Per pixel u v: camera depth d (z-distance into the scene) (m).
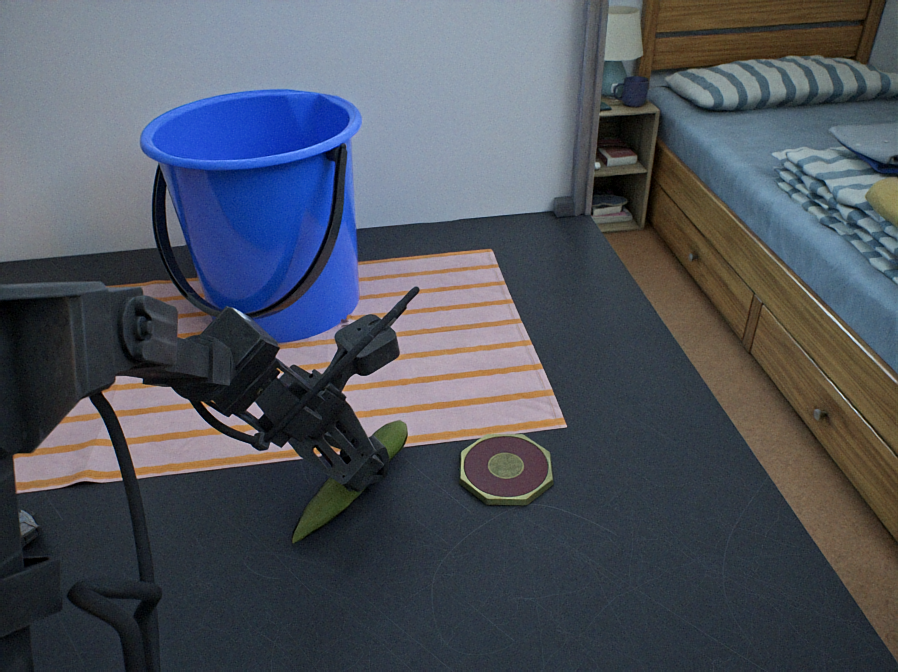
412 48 1.104
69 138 1.107
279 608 0.654
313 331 0.993
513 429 0.834
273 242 0.893
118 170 1.145
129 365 0.307
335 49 1.089
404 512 0.740
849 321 1.764
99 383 0.273
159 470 0.798
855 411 1.736
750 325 2.201
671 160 2.667
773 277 2.045
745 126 2.508
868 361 1.672
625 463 0.786
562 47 1.134
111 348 0.283
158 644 0.374
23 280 1.150
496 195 1.261
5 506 0.261
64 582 0.684
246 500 0.760
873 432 1.678
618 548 0.696
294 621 0.643
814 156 1.976
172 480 0.786
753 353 2.199
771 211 2.061
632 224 2.937
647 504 0.739
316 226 0.910
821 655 0.602
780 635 0.617
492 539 0.709
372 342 0.663
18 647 0.267
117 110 1.094
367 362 0.658
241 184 0.841
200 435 0.842
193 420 0.864
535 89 1.166
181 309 1.064
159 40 1.048
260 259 0.904
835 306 1.819
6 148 1.102
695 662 0.600
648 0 2.736
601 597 0.653
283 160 0.823
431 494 0.759
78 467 0.801
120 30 1.034
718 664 0.598
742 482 0.759
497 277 1.110
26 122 1.085
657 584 0.662
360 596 0.661
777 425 1.970
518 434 0.816
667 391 0.881
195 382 0.468
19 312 0.260
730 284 2.303
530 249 1.181
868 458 1.705
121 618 0.274
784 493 1.774
